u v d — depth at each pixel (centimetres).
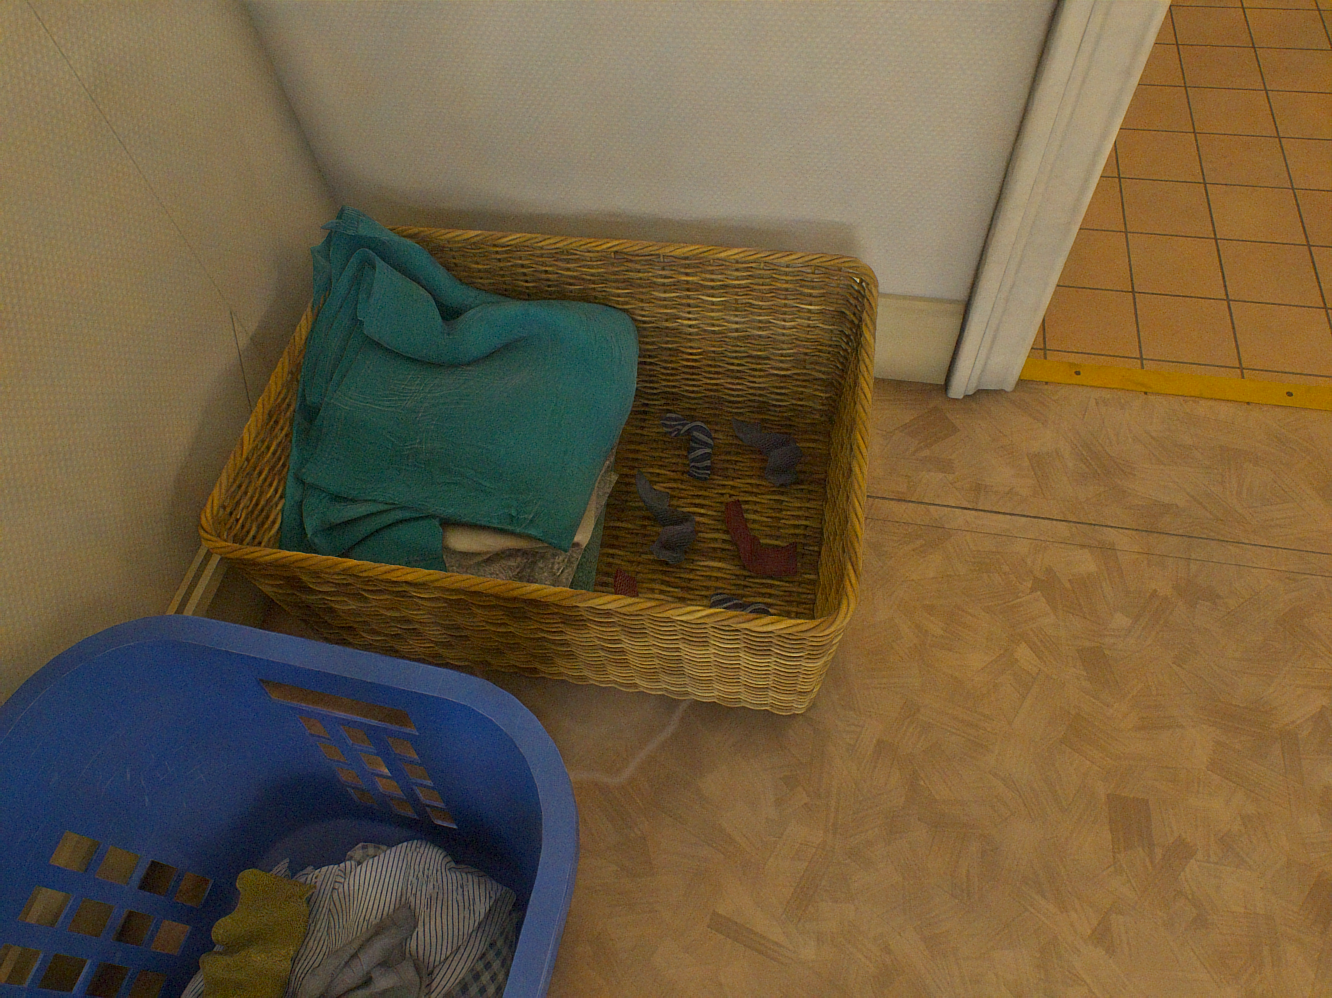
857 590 60.3
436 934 61.6
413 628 75.4
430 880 63.3
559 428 77.5
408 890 62.9
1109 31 62.4
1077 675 78.0
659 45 71.8
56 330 61.5
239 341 80.8
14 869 54.9
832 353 95.8
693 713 79.0
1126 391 94.0
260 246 82.2
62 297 61.6
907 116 72.6
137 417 69.9
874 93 71.5
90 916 69.4
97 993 70.5
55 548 63.7
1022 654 79.4
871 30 67.3
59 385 62.3
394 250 82.6
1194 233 105.5
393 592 67.4
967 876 70.1
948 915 68.7
